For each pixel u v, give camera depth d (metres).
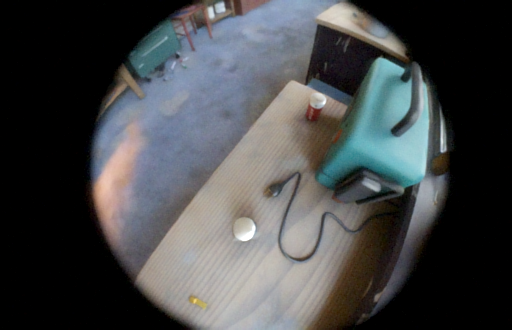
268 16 2.191
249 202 0.314
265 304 0.247
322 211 0.306
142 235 1.047
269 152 0.355
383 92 0.202
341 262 0.271
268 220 0.301
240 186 0.326
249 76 1.633
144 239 1.037
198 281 0.260
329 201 0.313
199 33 2.032
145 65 1.455
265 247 0.283
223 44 1.885
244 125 1.394
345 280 0.259
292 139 0.367
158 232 1.059
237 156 0.352
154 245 1.024
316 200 0.314
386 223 0.295
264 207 0.310
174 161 1.268
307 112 0.372
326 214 0.299
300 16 2.199
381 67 0.224
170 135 1.365
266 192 0.309
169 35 1.477
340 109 0.401
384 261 0.217
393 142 0.172
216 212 0.307
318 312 0.240
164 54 1.571
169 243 0.284
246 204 0.312
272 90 1.551
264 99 1.507
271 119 0.389
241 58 1.757
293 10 2.295
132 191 1.171
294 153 0.354
